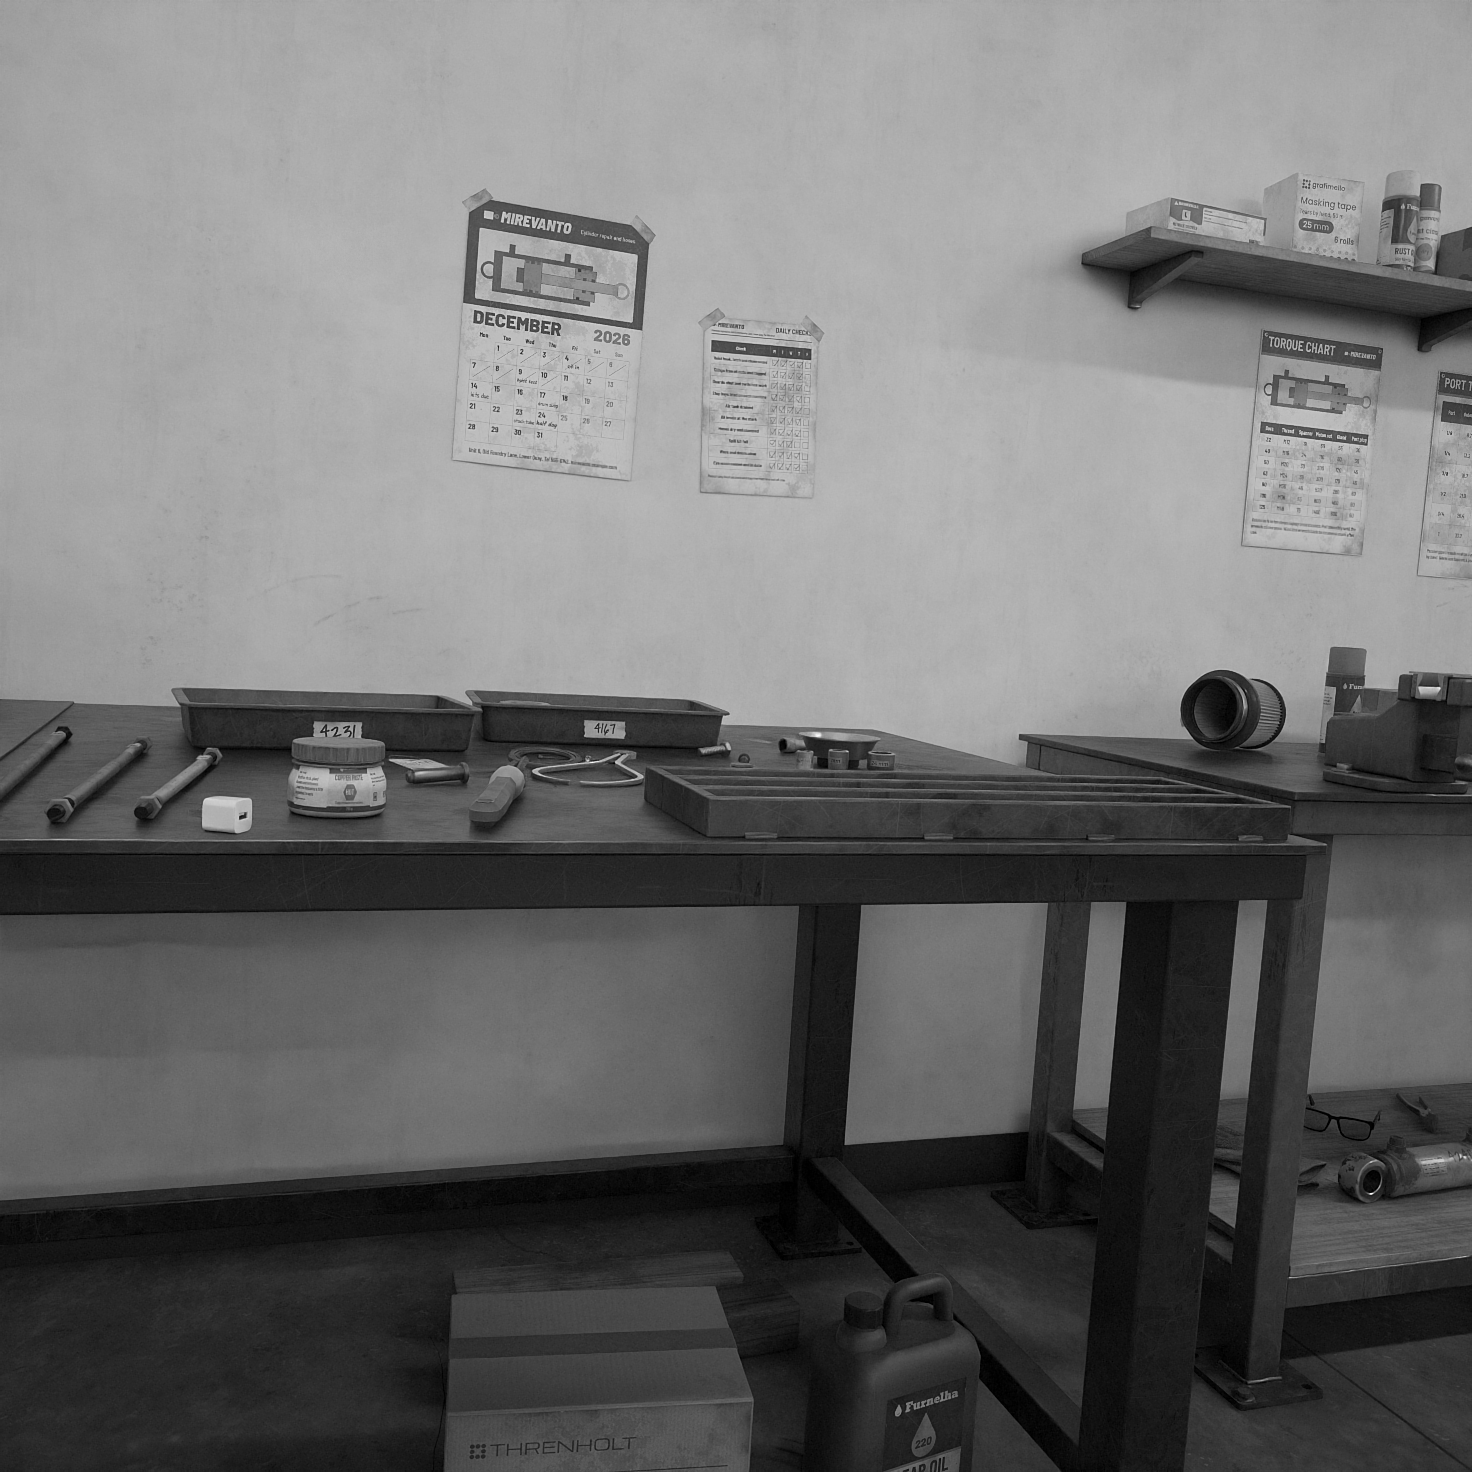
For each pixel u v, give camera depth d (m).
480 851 1.151
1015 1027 2.737
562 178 2.283
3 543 2.080
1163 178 2.638
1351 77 2.747
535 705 1.887
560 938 2.421
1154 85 2.611
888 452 2.519
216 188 2.120
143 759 1.511
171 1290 2.150
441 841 1.140
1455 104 2.834
